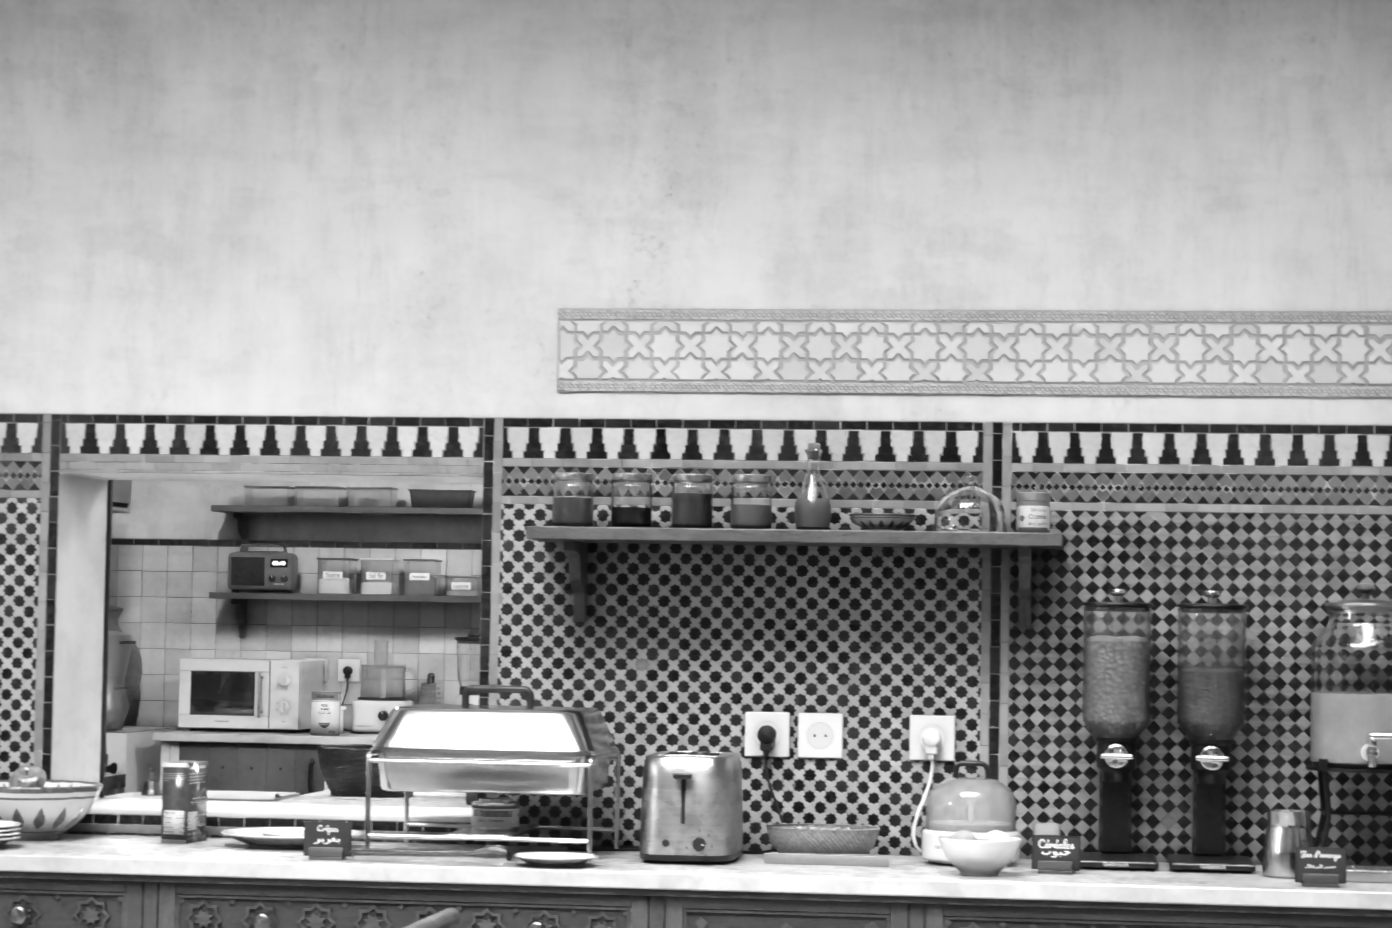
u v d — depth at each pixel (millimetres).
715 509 5851
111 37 6056
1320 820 5575
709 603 5843
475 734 5476
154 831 5953
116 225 6034
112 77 6051
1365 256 5728
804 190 5867
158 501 11974
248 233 5999
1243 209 5761
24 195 6061
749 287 5870
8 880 5444
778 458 5841
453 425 5924
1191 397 5754
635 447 5877
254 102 6012
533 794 5468
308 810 6011
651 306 5891
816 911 5262
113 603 11971
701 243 5886
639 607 5859
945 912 5235
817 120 5871
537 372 5912
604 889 5298
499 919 5334
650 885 5278
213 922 5401
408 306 5951
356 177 5978
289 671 11452
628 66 5923
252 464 5969
